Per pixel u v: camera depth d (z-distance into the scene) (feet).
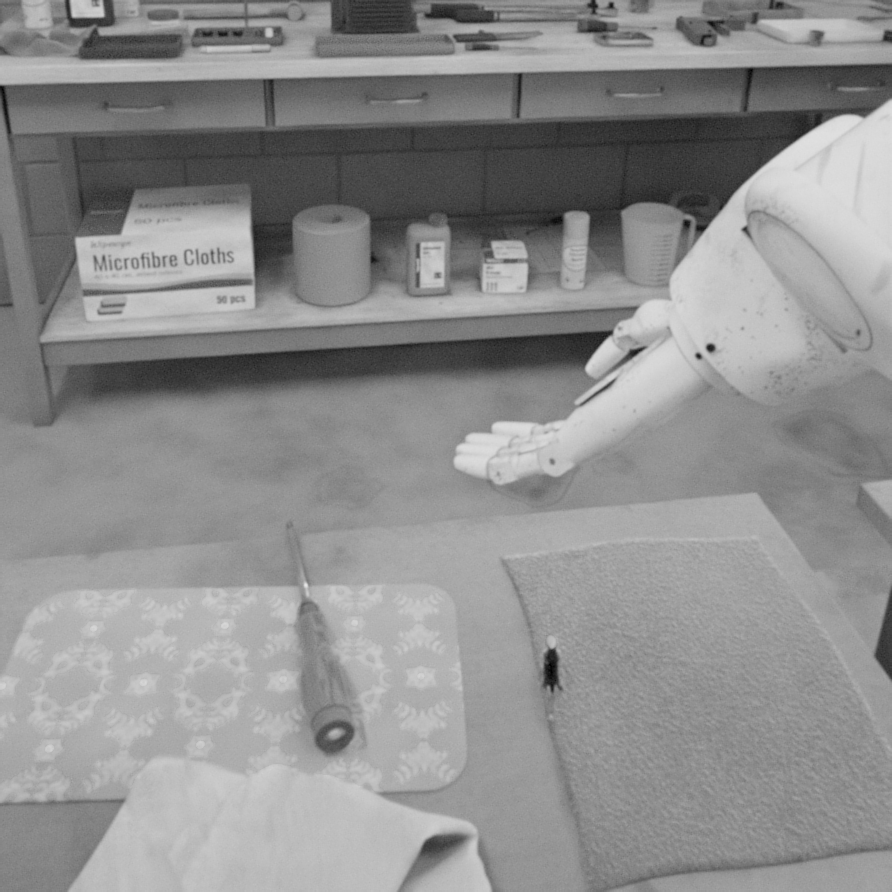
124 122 6.563
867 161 1.089
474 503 6.565
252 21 7.668
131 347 7.237
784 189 1.099
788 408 7.698
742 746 1.984
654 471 6.918
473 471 1.701
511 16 7.732
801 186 1.084
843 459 7.078
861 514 6.507
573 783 1.900
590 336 8.757
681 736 2.005
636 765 1.941
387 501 6.573
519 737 2.001
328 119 6.770
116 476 6.790
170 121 6.608
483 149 9.317
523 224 9.194
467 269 8.236
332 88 6.692
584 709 2.062
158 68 6.281
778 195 1.104
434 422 7.456
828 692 2.110
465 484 6.754
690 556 2.501
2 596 2.348
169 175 8.944
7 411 7.525
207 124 6.654
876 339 1.077
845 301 1.081
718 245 1.409
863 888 1.722
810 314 1.224
